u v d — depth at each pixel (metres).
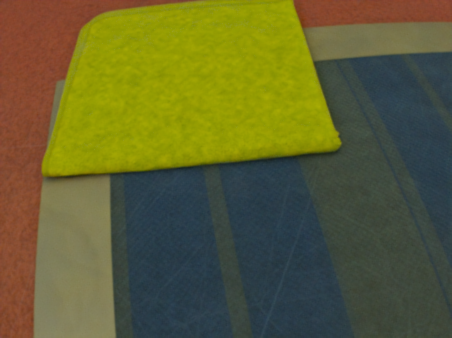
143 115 0.296
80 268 0.237
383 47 0.346
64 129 0.293
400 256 0.231
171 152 0.272
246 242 0.243
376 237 0.240
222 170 0.275
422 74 0.325
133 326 0.216
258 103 0.298
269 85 0.308
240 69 0.320
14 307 0.224
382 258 0.231
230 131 0.281
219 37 0.346
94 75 0.326
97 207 0.262
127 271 0.236
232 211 0.256
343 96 0.311
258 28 0.352
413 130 0.288
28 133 0.307
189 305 0.222
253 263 0.235
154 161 0.272
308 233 0.244
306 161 0.276
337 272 0.228
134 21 0.373
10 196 0.272
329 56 0.339
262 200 0.259
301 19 0.376
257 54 0.330
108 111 0.300
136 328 0.215
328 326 0.210
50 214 0.260
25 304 0.225
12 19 0.418
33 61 0.363
